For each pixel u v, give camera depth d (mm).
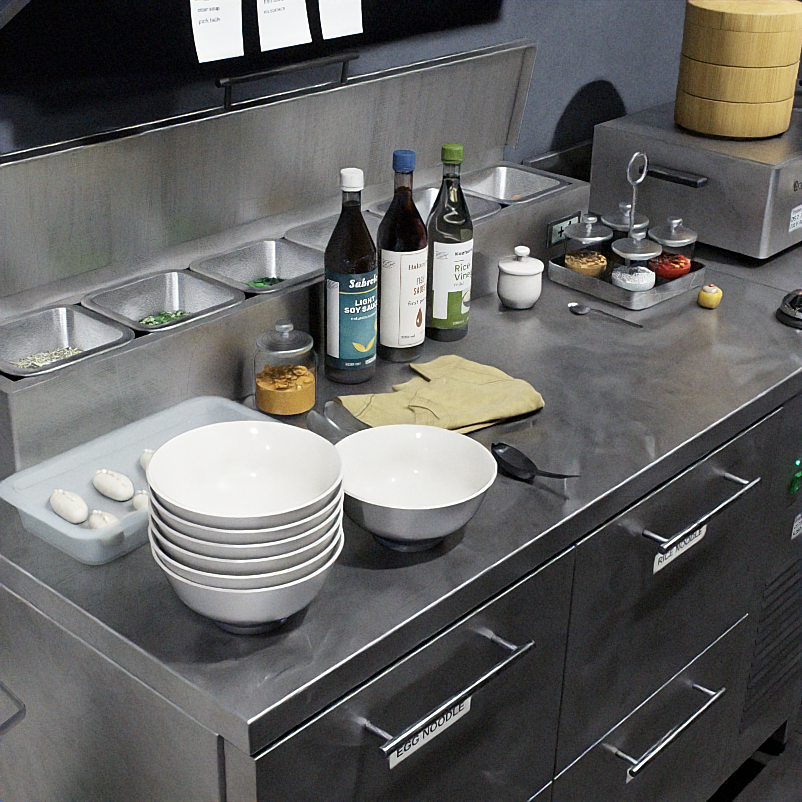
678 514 1725
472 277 2057
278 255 1929
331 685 1260
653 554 1707
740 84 2233
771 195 2173
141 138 1689
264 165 1883
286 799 1264
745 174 2190
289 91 1852
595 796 1815
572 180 2237
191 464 1316
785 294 2136
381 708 1339
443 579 1392
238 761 1228
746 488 1760
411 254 1796
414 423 1685
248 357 1742
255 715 1193
